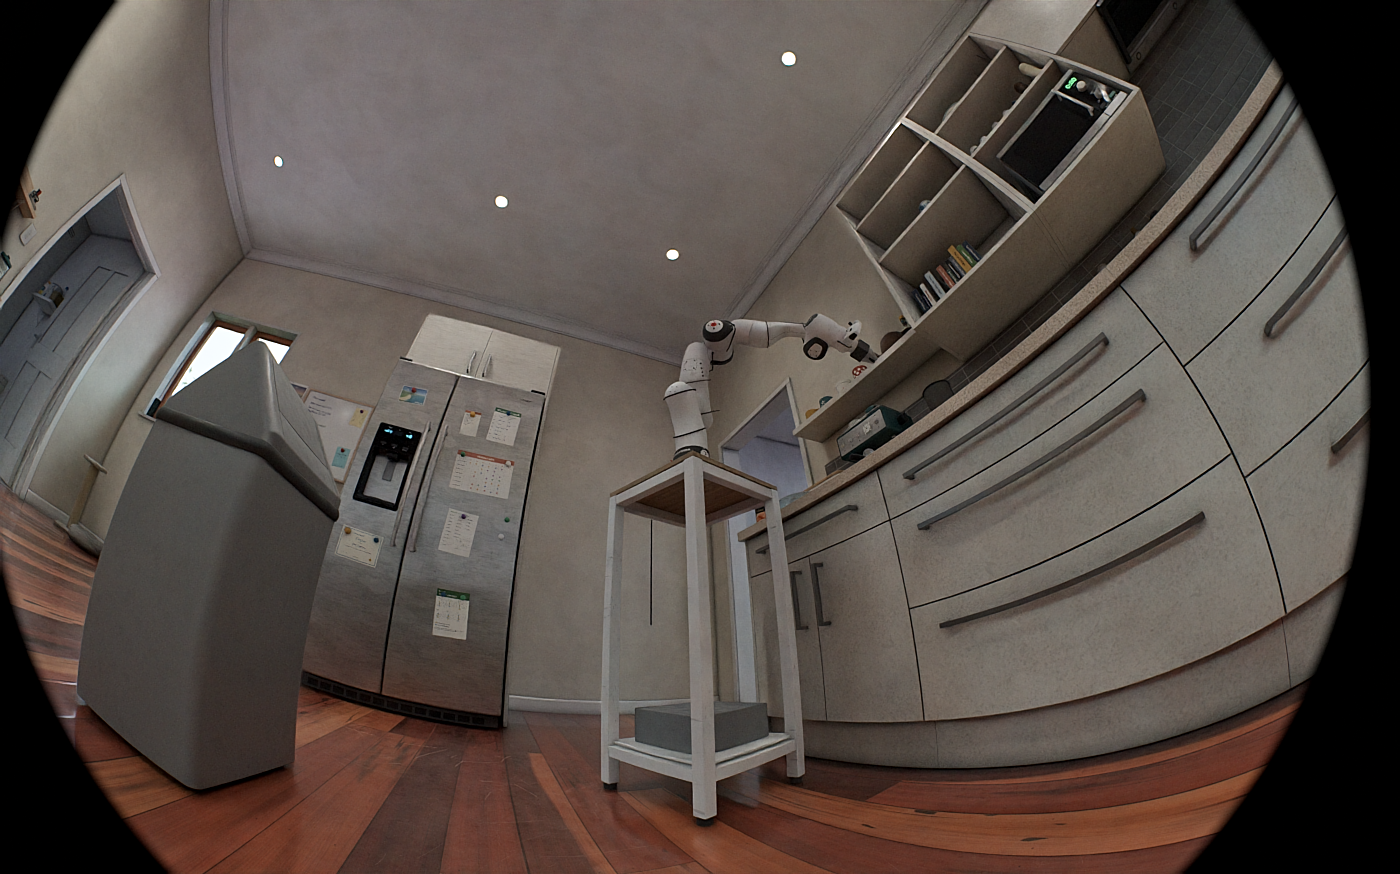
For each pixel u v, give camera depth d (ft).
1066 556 1.583
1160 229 1.084
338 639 3.464
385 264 9.108
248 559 1.214
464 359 7.322
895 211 4.939
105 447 2.764
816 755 2.874
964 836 0.825
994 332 3.952
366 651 3.586
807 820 1.537
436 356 7.058
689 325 11.743
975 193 3.674
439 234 8.633
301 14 3.049
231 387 1.458
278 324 7.204
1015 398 2.217
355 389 7.620
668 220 8.880
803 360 8.011
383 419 5.490
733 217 8.812
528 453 6.417
